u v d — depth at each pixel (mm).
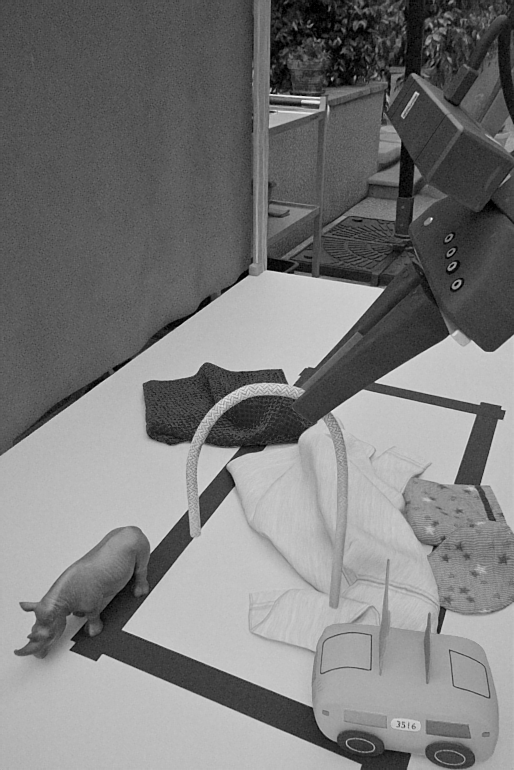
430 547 623
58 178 755
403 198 3796
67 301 814
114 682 497
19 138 693
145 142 892
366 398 858
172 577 588
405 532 596
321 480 623
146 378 898
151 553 613
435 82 6293
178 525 646
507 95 375
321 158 2620
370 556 549
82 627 539
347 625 479
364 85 4791
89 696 486
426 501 662
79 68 752
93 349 877
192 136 984
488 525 600
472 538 596
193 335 1016
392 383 893
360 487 621
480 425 805
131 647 523
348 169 4703
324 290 1181
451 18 5972
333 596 514
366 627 474
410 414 826
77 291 825
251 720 471
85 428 792
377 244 3974
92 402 843
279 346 986
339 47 4647
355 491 617
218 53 1011
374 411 831
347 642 461
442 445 768
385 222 4392
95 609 518
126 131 844
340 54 4536
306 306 1118
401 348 391
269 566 600
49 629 496
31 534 634
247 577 589
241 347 982
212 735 461
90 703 481
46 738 458
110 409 829
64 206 773
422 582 550
